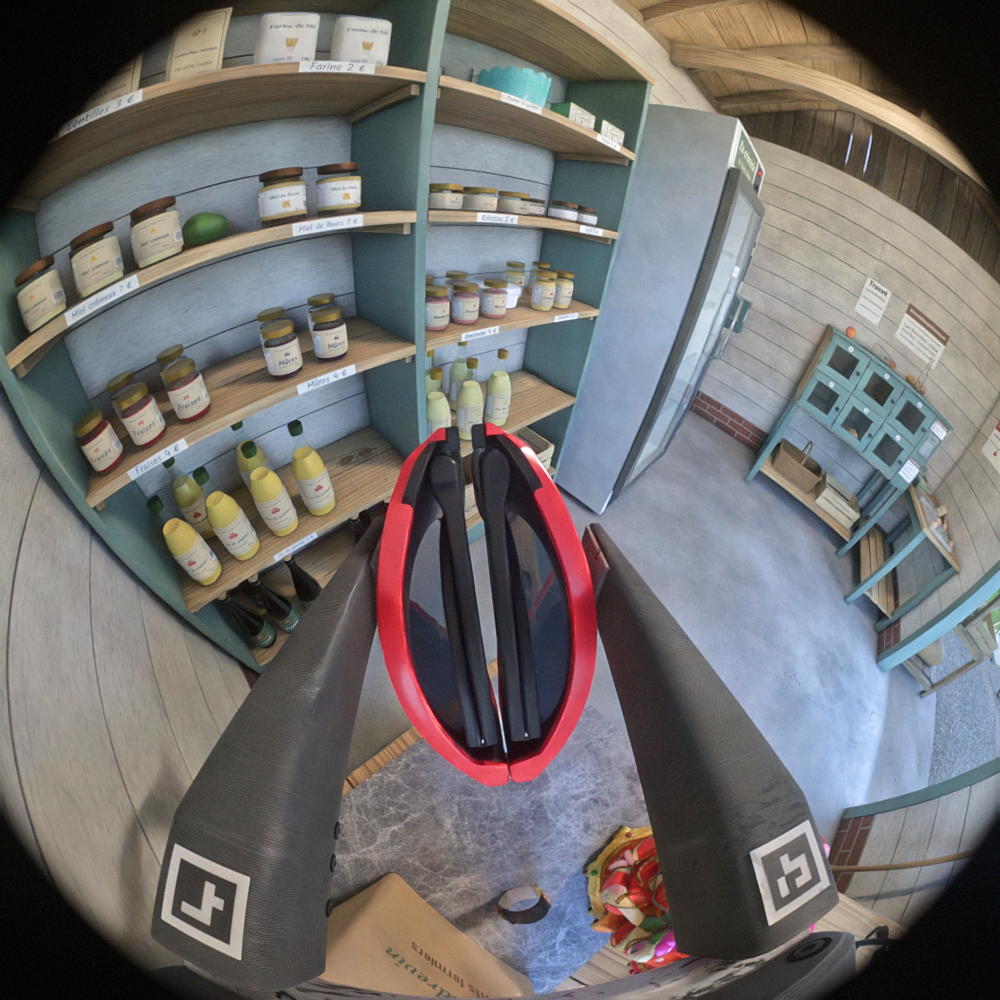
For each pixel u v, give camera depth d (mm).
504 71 394
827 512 1904
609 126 607
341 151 502
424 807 286
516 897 222
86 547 351
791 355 1964
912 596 1179
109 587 388
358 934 99
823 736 1029
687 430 2609
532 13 234
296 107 308
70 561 286
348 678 60
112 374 441
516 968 156
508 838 271
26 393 175
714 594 1567
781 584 1643
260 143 364
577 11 333
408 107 357
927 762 718
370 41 200
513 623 83
